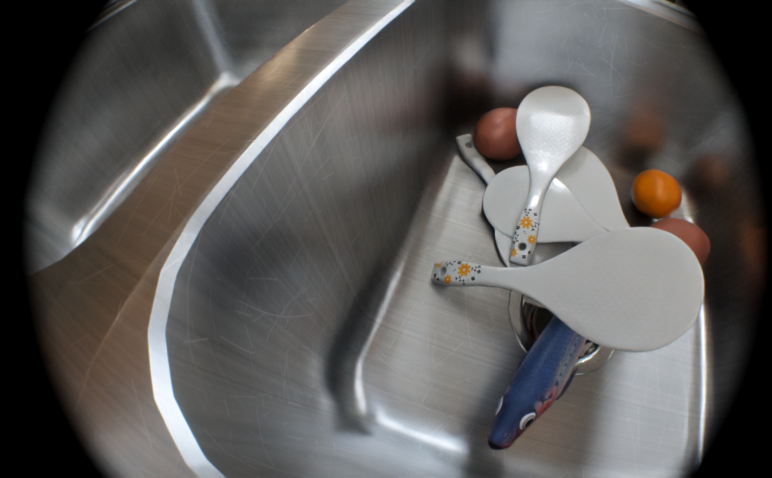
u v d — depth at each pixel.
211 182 0.090
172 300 0.075
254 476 0.060
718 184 0.269
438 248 0.299
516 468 0.194
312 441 0.114
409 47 0.193
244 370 0.103
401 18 0.167
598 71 0.274
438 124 0.326
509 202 0.298
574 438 0.206
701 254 0.231
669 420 0.203
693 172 0.295
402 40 0.179
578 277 0.190
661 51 0.227
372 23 0.148
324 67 0.123
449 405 0.227
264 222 0.113
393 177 0.238
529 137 0.302
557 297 0.195
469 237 0.305
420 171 0.309
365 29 0.144
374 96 0.168
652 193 0.278
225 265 0.098
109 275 0.073
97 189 0.327
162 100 0.383
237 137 0.101
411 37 0.190
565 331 0.191
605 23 0.235
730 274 0.229
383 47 0.159
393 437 0.207
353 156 0.167
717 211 0.269
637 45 0.235
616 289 0.169
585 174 0.291
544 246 0.289
